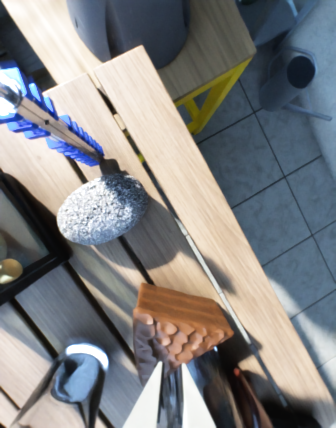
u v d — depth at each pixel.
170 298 0.219
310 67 0.823
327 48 0.797
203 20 0.398
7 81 0.082
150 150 0.227
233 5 0.403
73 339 0.234
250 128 1.002
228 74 0.451
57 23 0.364
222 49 0.408
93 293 0.232
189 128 0.823
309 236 1.107
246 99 0.986
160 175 0.232
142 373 0.179
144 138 0.225
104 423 0.250
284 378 0.281
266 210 1.055
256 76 0.981
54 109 0.108
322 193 1.091
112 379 0.245
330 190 1.096
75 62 0.373
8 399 0.230
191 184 0.238
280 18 0.812
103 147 0.220
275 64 0.989
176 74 0.400
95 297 0.233
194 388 0.120
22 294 0.221
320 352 1.185
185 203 0.239
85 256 0.227
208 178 0.240
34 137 0.108
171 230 0.239
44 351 0.230
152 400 0.108
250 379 0.273
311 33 0.820
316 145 1.061
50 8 0.361
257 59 0.974
